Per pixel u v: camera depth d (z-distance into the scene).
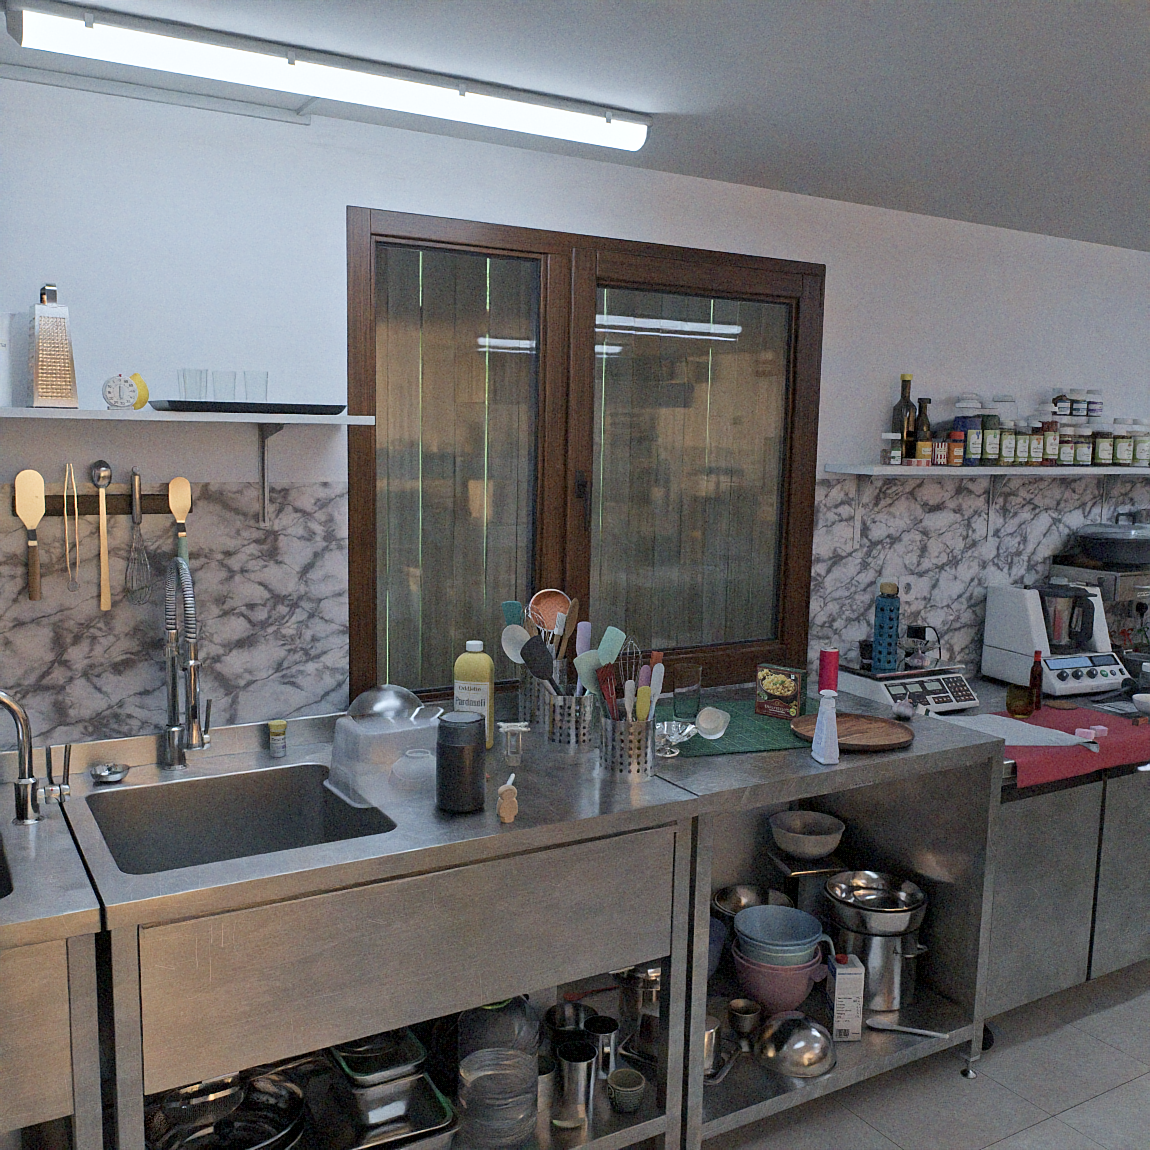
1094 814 3.051
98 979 1.928
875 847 3.213
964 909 2.947
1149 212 3.325
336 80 2.060
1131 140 2.532
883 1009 2.919
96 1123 1.766
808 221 3.213
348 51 2.044
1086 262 3.857
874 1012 2.917
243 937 1.855
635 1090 2.358
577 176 2.818
